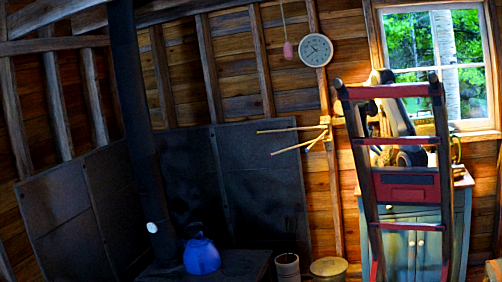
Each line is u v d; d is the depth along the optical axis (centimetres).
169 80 310.7
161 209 215.1
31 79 225.7
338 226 284.4
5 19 186.2
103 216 262.5
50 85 234.6
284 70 285.2
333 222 300.8
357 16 261.6
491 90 242.0
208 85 287.9
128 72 199.1
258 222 298.6
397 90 143.5
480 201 263.6
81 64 271.5
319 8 267.7
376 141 158.1
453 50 359.3
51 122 241.0
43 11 176.8
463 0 224.0
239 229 304.7
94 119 278.4
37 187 205.6
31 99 225.6
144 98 206.8
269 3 276.6
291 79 285.3
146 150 208.0
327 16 267.5
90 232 246.7
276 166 284.2
